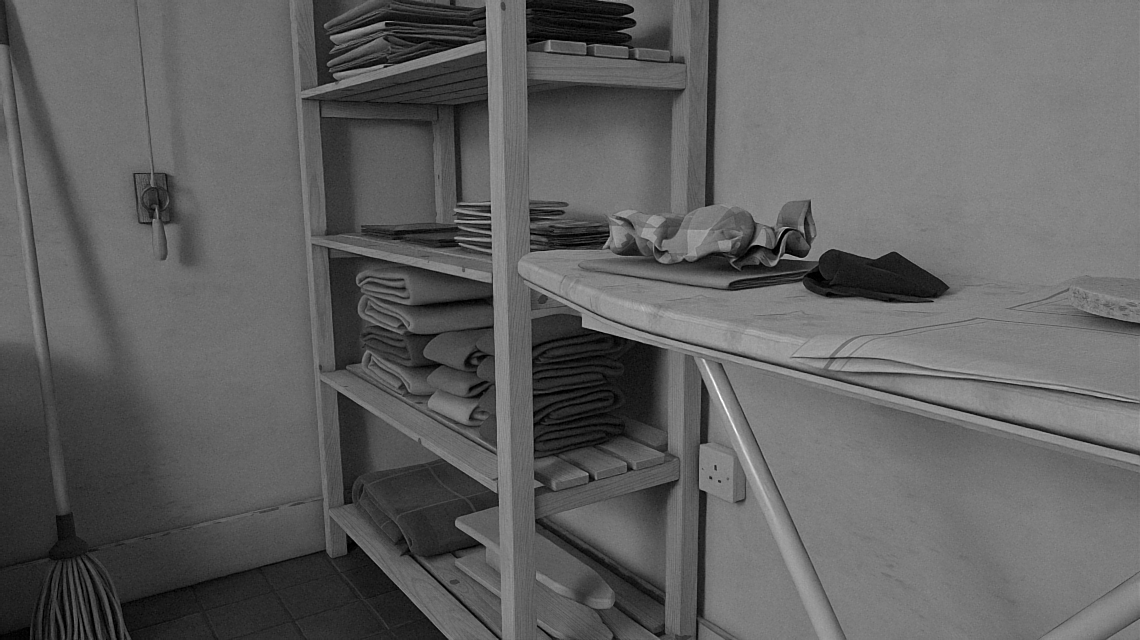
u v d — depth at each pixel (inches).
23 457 70.94
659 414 64.11
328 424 82.63
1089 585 38.78
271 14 76.76
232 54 75.41
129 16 70.50
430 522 73.70
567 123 70.12
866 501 48.81
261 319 80.33
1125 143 35.53
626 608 64.40
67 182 69.77
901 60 43.82
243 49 75.87
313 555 85.77
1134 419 15.73
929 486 45.23
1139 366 18.18
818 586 30.75
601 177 66.97
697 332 25.67
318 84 80.05
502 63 45.96
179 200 74.75
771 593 56.16
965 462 43.31
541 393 56.17
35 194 68.64
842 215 48.00
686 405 57.67
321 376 80.80
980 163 40.89
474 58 49.94
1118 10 35.19
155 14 71.55
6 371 69.34
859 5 45.55
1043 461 39.93
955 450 43.71
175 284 75.60
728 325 24.69
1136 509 36.75
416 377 71.91
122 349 73.96
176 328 76.19
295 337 82.43
